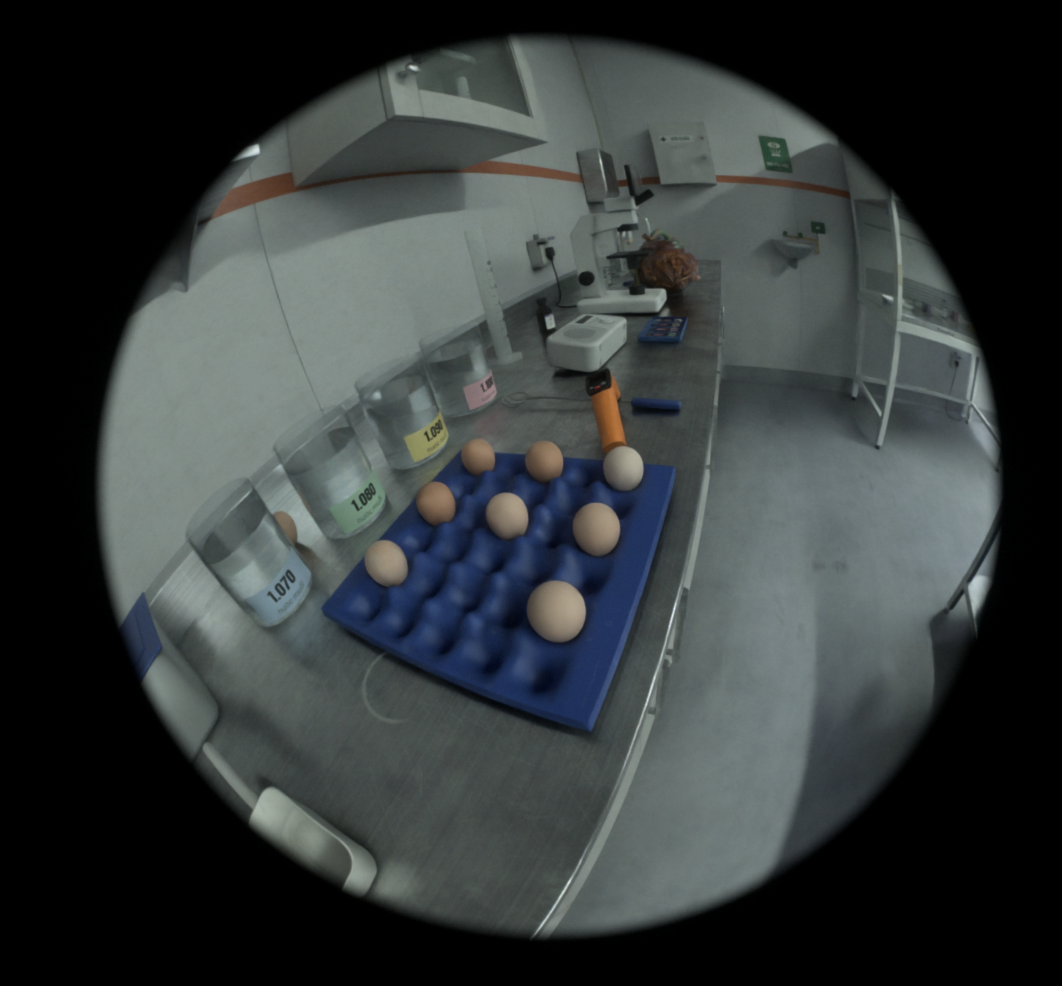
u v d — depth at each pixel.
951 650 0.731
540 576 0.376
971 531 1.046
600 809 0.197
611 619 0.297
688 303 1.147
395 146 0.502
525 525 0.402
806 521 1.474
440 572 0.381
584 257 1.092
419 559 0.387
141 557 0.345
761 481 1.742
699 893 0.506
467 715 0.274
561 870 0.161
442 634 0.332
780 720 0.881
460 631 0.317
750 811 0.682
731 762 0.830
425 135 0.495
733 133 1.491
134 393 0.314
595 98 1.638
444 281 0.955
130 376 0.299
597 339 0.748
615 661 0.272
